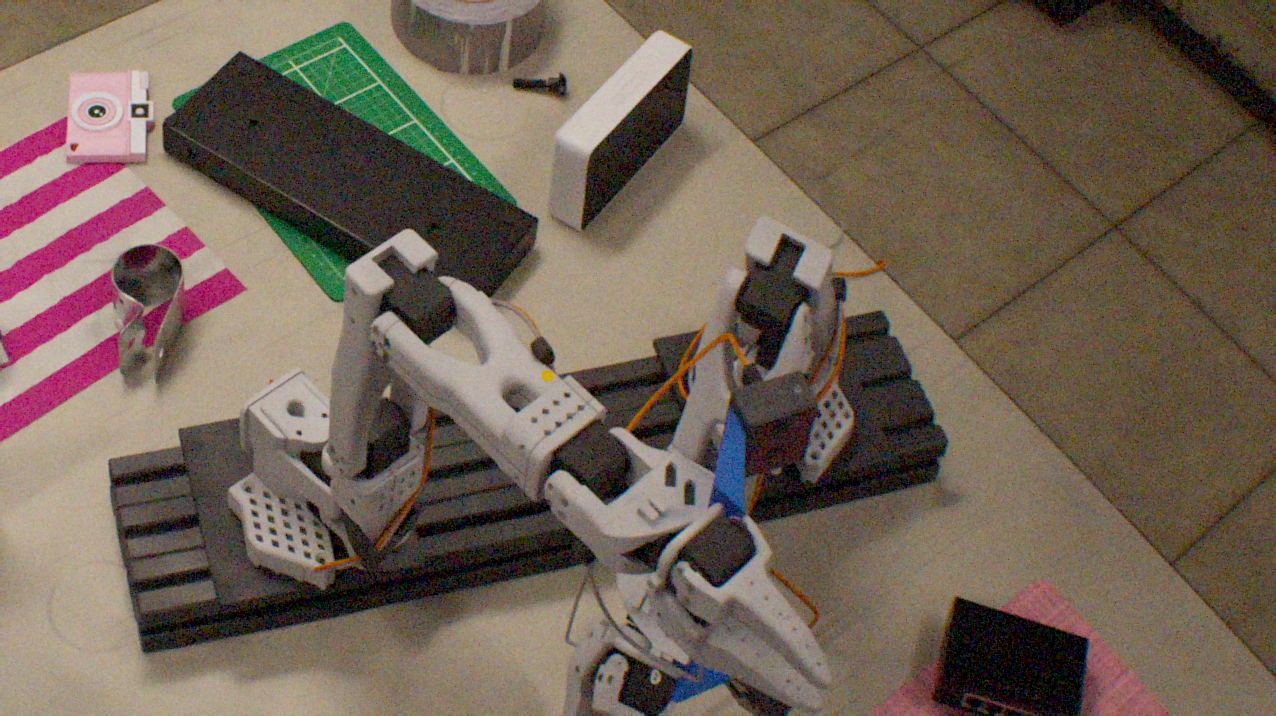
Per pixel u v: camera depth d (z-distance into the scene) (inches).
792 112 110.71
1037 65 113.88
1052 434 95.69
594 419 41.73
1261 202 106.69
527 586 53.47
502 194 62.89
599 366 56.43
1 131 64.66
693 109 65.74
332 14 68.56
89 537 54.39
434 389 42.99
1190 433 95.65
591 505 40.36
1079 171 108.05
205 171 63.15
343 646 52.21
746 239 61.91
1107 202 106.47
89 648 52.07
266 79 64.67
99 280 60.46
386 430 47.80
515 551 52.79
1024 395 97.35
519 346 43.39
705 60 113.41
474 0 69.15
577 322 59.61
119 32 67.84
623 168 62.54
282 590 51.09
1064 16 115.70
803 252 45.61
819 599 53.13
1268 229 105.27
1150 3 118.11
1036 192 106.88
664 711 46.79
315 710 50.93
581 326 59.51
